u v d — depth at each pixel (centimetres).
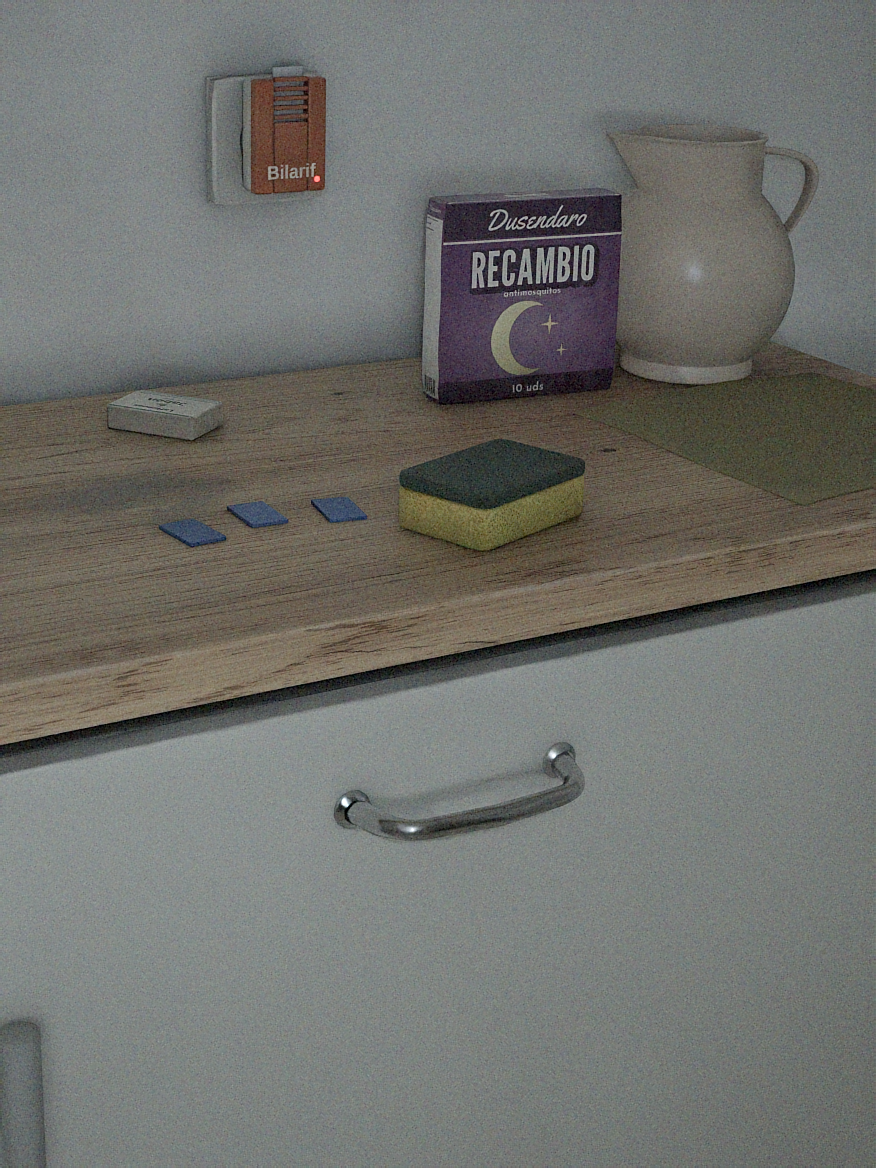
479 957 114.2
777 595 120.2
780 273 141.7
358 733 104.9
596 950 118.7
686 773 117.9
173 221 138.3
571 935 117.3
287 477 122.0
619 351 152.8
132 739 99.2
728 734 118.6
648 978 121.6
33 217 133.2
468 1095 117.1
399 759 106.8
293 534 112.5
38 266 134.4
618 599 109.5
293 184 137.1
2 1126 99.8
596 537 113.6
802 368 149.7
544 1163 122.1
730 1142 130.3
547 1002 118.0
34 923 98.6
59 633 98.3
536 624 107.1
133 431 129.8
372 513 116.3
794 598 119.8
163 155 136.4
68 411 133.5
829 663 121.1
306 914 106.9
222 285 141.6
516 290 136.9
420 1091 115.1
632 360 146.1
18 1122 99.2
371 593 104.5
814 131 164.1
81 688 94.5
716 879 121.9
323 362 147.7
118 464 123.3
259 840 103.9
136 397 131.2
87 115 132.9
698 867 120.8
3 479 120.0
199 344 142.2
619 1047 122.2
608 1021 121.1
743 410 138.4
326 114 141.6
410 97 144.5
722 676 116.9
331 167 143.1
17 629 98.6
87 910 99.9
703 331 140.9
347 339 148.1
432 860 110.2
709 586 112.5
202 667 97.5
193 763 100.4
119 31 132.2
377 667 102.8
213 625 99.8
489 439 130.5
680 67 155.5
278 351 145.5
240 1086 108.3
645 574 109.9
